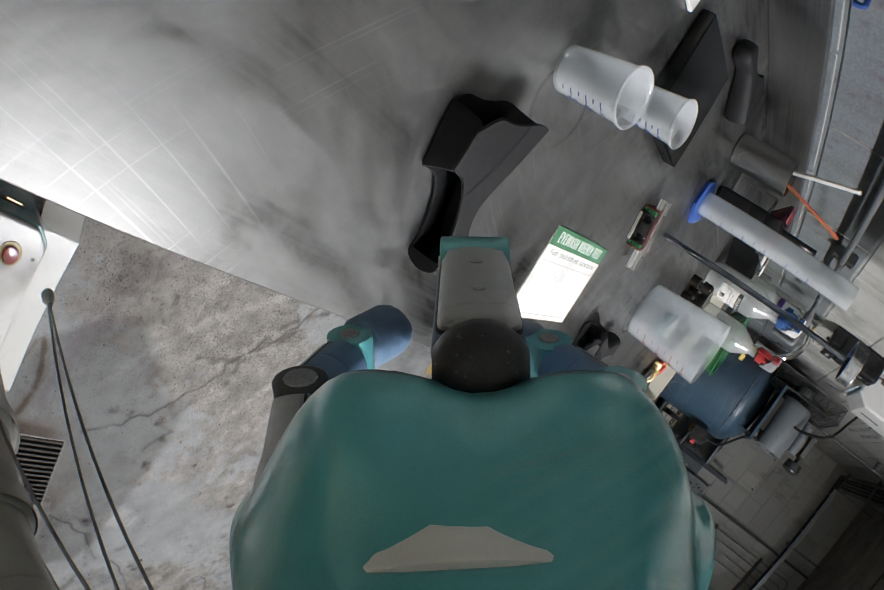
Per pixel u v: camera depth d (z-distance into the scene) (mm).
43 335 1076
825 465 4585
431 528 60
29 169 182
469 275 104
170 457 1617
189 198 253
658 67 506
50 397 1166
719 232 1051
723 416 2433
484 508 62
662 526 61
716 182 844
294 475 70
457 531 59
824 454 4623
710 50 530
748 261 1231
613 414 72
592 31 400
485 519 60
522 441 69
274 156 276
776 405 2289
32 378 1099
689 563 62
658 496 64
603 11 394
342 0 247
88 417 1292
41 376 1118
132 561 1731
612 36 422
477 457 68
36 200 837
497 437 70
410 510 62
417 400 75
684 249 778
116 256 1140
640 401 76
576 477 64
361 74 284
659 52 491
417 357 2361
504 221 467
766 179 817
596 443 68
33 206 790
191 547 1962
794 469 2426
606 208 598
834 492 4176
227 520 2041
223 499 1945
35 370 1097
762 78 668
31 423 1148
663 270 903
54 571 1433
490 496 63
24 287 775
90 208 214
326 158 301
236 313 1517
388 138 325
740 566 4683
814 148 906
